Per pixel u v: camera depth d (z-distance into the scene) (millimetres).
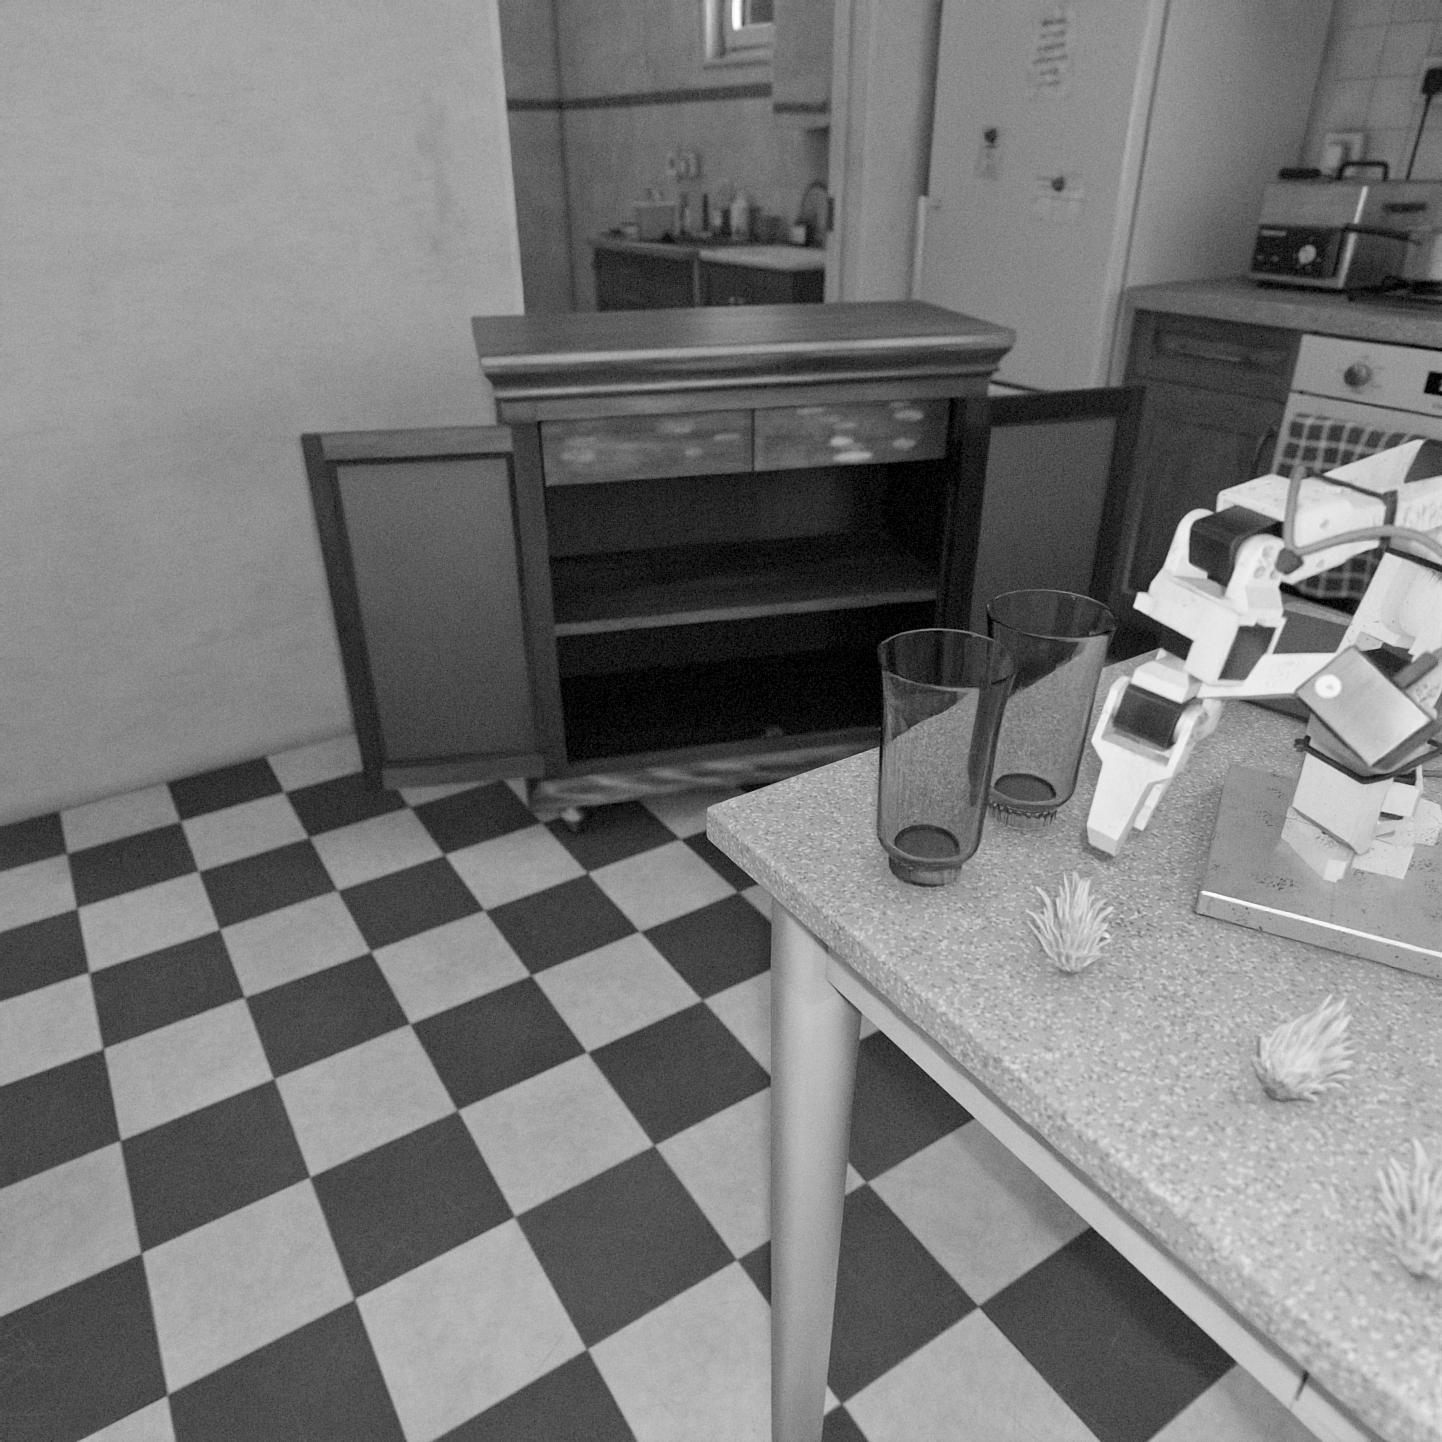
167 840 2104
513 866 2019
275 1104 1520
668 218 4368
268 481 2169
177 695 2238
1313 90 2462
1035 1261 1298
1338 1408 478
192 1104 1521
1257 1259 446
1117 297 2381
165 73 1824
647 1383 1173
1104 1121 509
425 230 2143
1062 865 690
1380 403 1977
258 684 2321
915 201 2747
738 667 2380
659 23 4577
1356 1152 492
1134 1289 1265
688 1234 1334
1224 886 641
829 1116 846
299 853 2062
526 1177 1409
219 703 2291
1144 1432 1125
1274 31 2320
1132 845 709
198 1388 1172
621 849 2066
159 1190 1396
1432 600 582
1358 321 1974
